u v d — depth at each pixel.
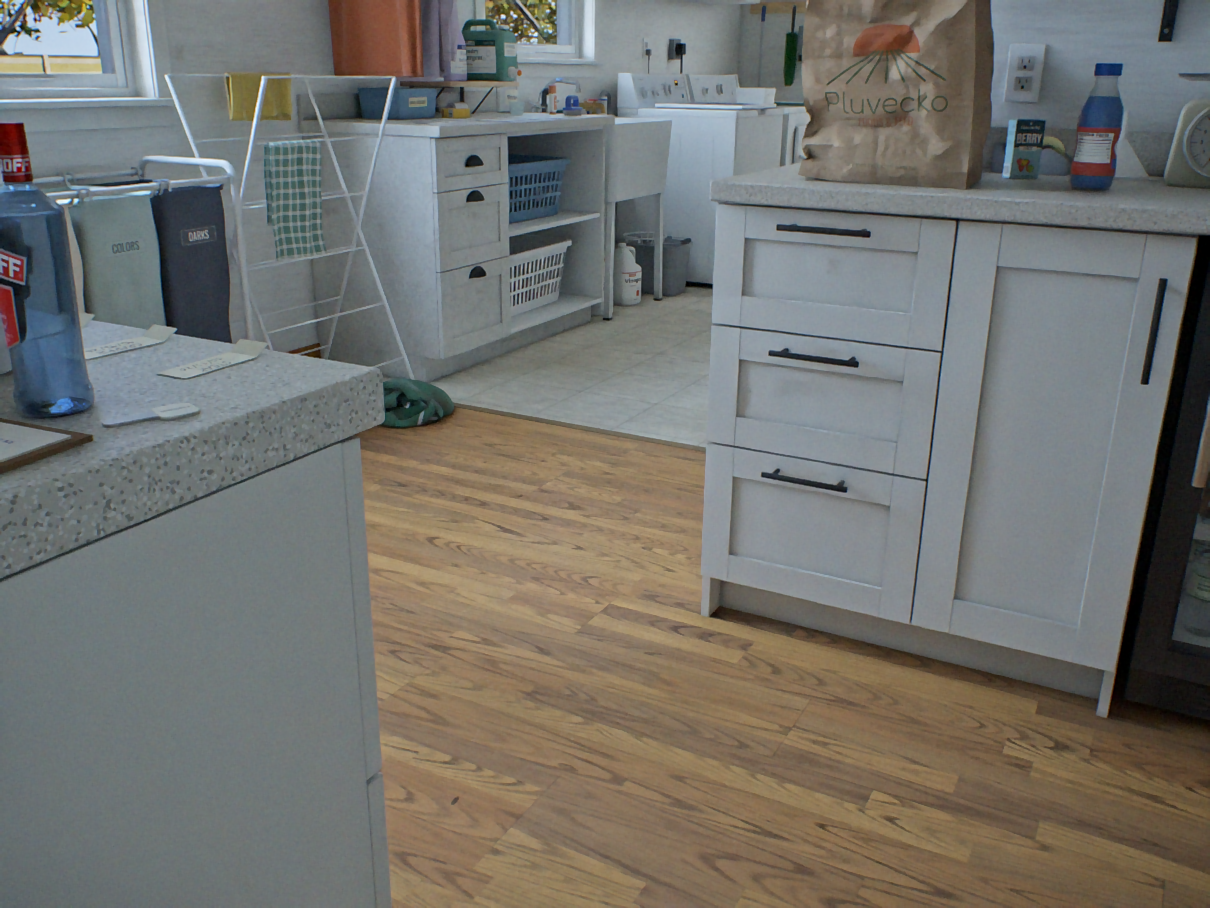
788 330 2.017
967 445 1.919
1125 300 1.739
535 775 1.784
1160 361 1.733
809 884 1.551
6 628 0.498
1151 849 1.630
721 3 6.704
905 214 1.828
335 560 0.695
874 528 2.058
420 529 2.733
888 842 1.638
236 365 0.707
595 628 2.257
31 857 0.531
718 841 1.636
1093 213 1.687
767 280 2.016
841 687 2.051
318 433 0.661
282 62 3.814
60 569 0.518
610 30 5.780
